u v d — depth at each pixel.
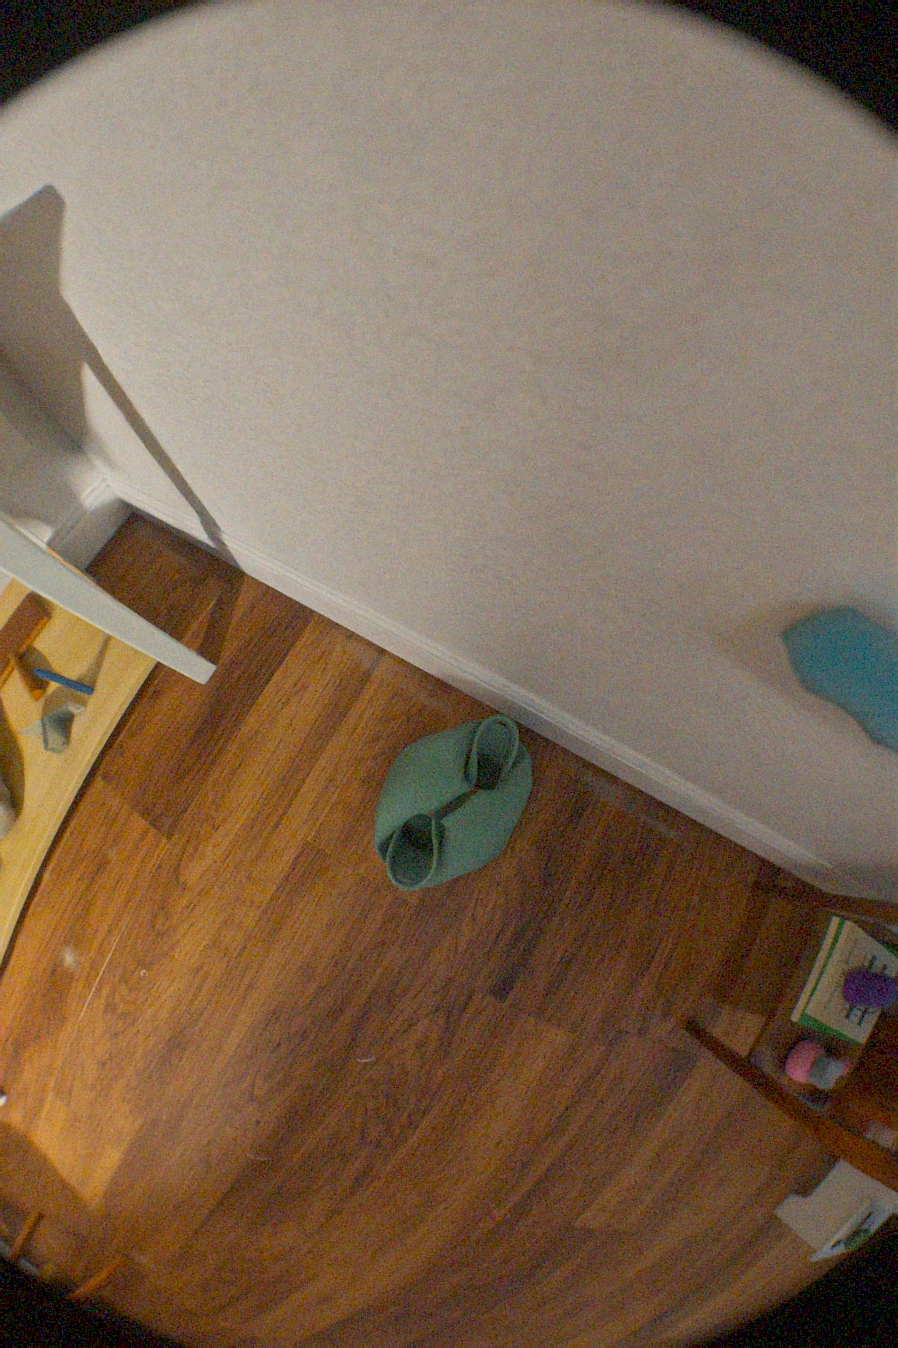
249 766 0.666
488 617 0.439
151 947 0.561
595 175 0.077
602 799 0.658
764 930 0.578
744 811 0.516
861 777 0.273
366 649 0.733
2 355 0.377
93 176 0.101
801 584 0.179
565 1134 0.470
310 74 0.056
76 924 0.560
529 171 0.084
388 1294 0.307
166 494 0.632
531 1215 0.403
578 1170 0.440
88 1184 0.343
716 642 0.265
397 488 0.314
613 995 0.555
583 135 0.064
